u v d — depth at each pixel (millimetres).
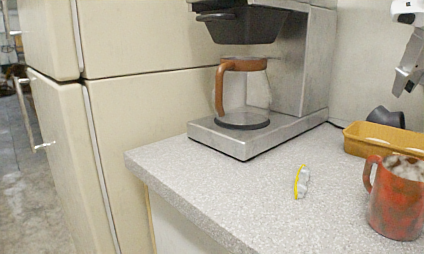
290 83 648
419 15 415
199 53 729
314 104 687
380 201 313
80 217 724
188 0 537
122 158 640
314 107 692
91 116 573
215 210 381
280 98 682
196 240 500
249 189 433
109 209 661
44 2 450
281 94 676
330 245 308
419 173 327
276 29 545
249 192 424
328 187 434
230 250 347
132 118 633
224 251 433
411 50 481
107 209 657
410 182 276
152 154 568
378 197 316
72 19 491
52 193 1926
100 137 588
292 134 630
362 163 514
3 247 1345
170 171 494
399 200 289
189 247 532
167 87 682
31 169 2290
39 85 746
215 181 458
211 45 753
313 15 577
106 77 569
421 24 422
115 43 559
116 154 626
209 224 372
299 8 530
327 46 662
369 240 310
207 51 748
